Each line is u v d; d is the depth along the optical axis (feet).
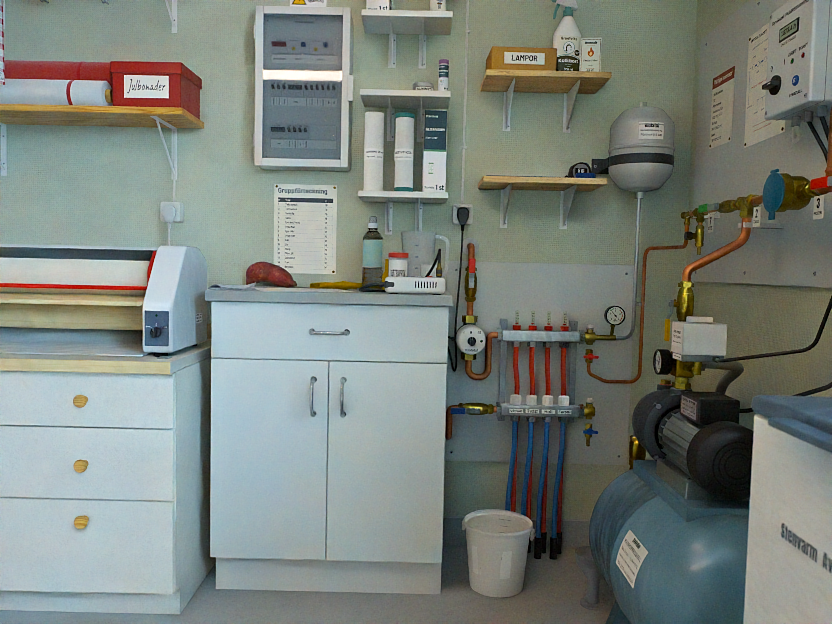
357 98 7.640
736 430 4.686
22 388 5.922
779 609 2.292
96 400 5.925
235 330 6.381
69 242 7.753
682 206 7.694
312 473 6.457
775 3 5.779
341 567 6.722
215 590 6.713
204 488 6.860
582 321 7.732
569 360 7.760
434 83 7.626
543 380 7.775
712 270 6.894
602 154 7.665
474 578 6.795
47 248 6.698
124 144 7.685
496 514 7.224
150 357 6.091
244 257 7.752
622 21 7.577
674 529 4.800
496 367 7.769
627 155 7.040
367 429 6.430
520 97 7.632
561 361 7.537
